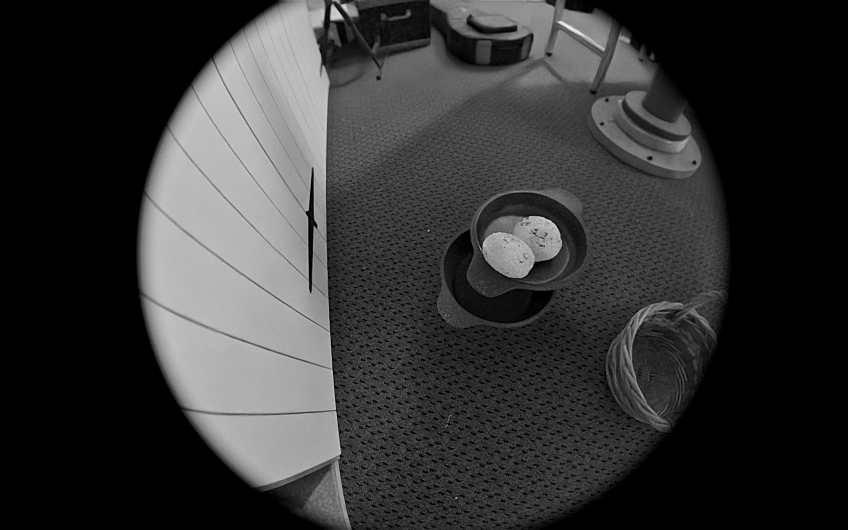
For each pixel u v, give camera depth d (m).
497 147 0.996
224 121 0.339
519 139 1.020
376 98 1.216
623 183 0.889
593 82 1.176
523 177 0.909
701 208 0.827
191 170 0.262
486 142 1.013
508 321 0.645
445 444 0.522
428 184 0.905
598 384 0.567
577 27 1.823
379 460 0.508
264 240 0.409
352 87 1.289
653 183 0.889
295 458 0.331
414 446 0.521
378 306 0.685
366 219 0.834
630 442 0.494
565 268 0.595
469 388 0.579
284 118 0.589
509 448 0.512
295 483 0.442
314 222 0.661
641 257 0.733
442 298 0.575
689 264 0.714
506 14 1.937
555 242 0.559
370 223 0.826
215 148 0.313
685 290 0.672
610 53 1.027
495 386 0.578
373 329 0.654
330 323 0.665
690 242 0.754
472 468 0.496
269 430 0.298
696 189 0.876
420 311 0.674
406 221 0.825
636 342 0.602
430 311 0.674
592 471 0.473
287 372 0.385
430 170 0.940
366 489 0.478
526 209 0.683
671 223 0.794
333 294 0.706
